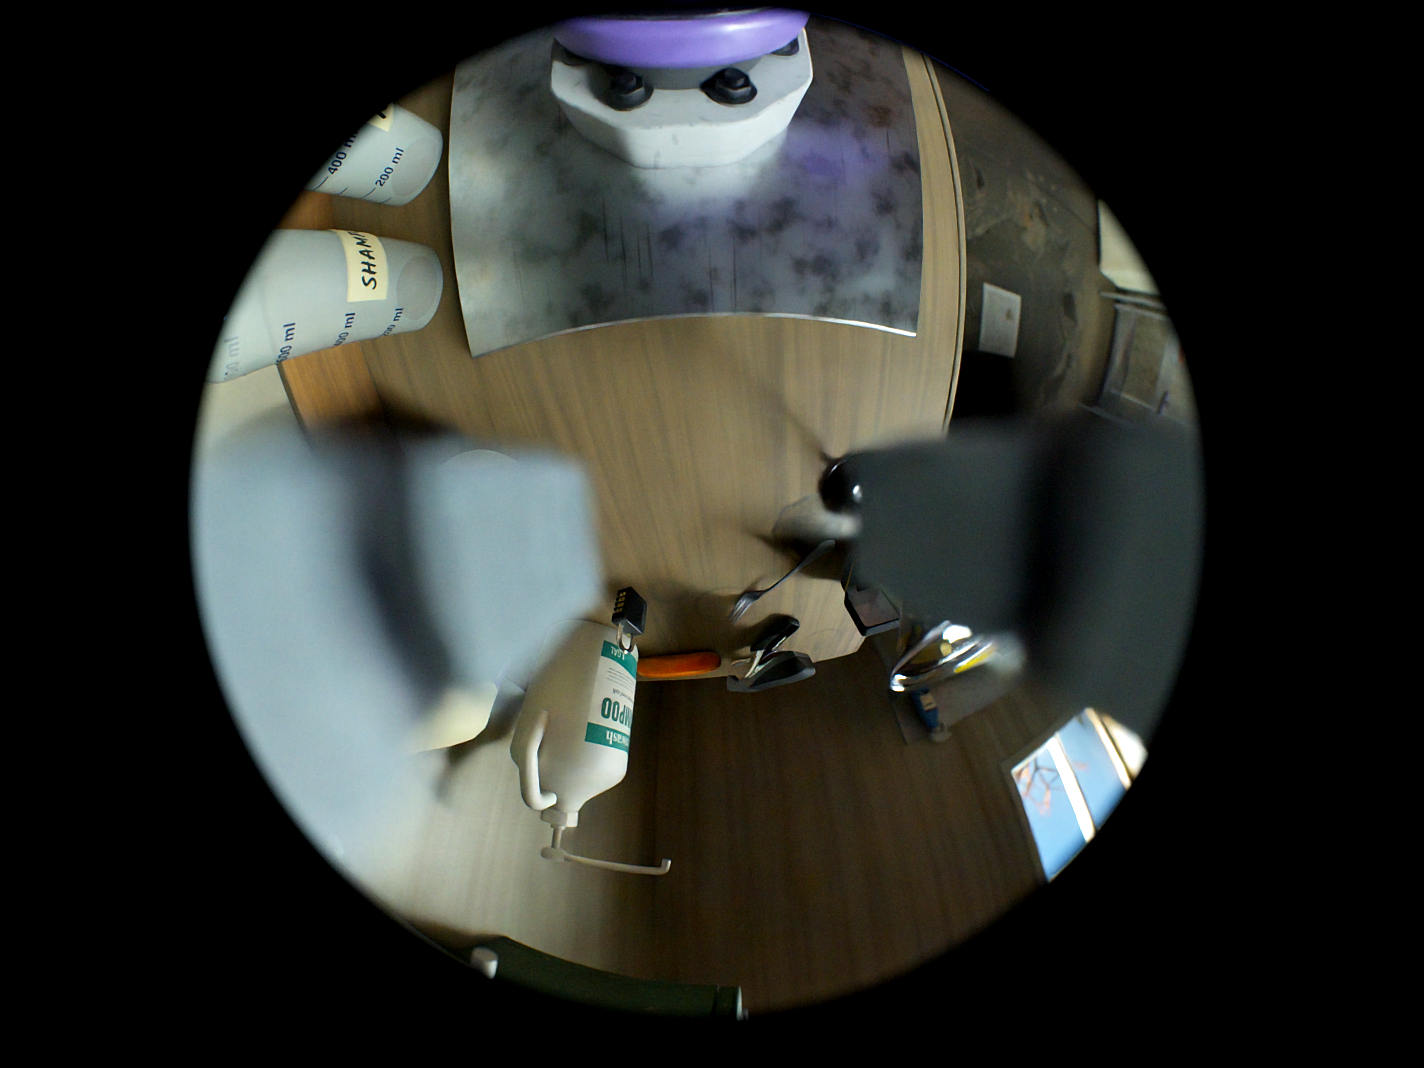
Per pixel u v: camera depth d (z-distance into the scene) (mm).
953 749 604
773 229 122
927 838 381
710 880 450
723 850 540
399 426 190
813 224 118
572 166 88
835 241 123
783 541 289
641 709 843
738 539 285
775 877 431
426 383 172
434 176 67
